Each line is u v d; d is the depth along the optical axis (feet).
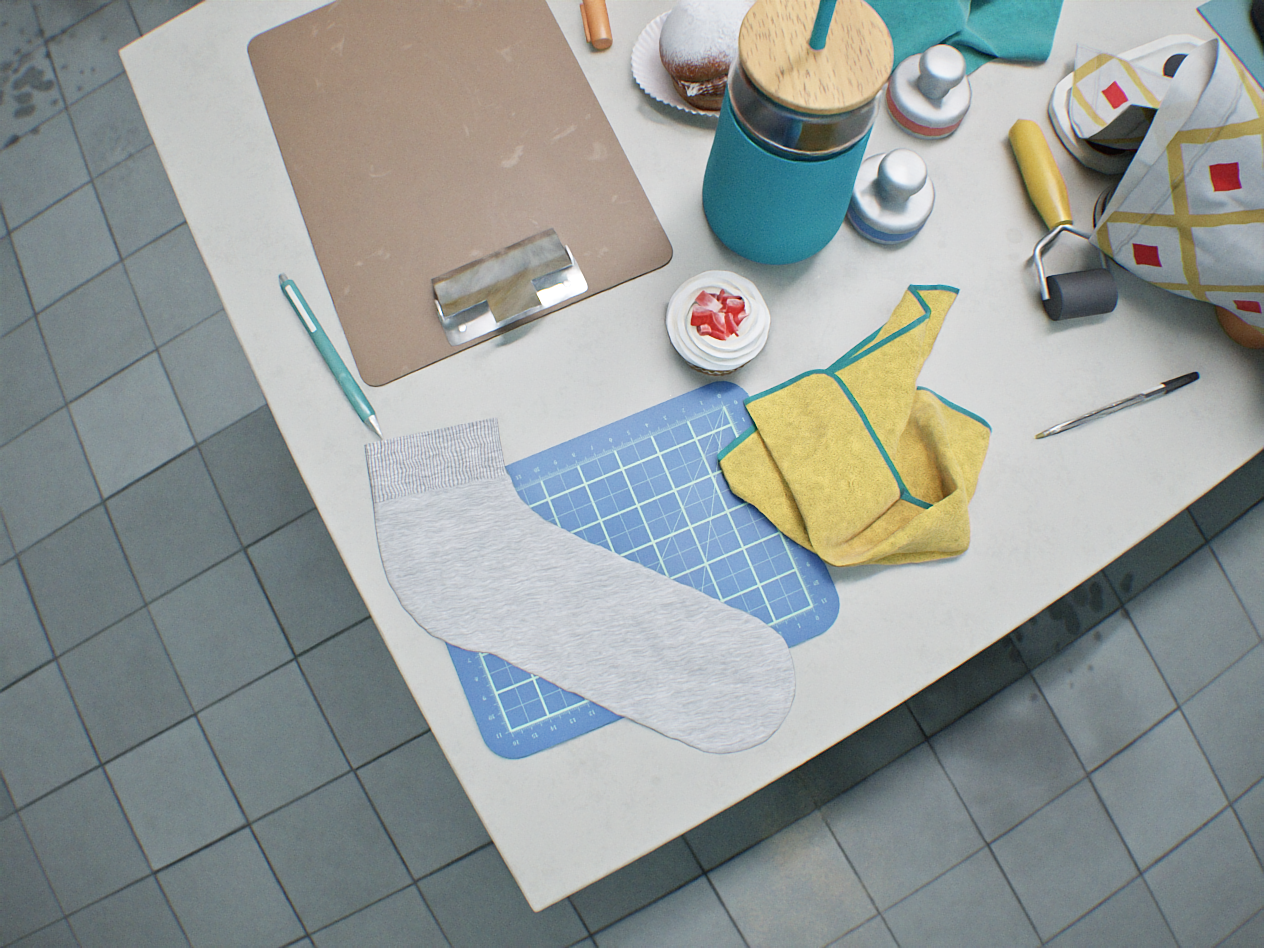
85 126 5.621
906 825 4.636
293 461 5.114
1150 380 2.072
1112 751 4.674
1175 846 4.547
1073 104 2.182
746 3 2.028
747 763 1.923
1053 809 4.623
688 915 4.572
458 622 1.980
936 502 2.002
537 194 2.187
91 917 4.598
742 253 2.060
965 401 2.072
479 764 1.935
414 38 2.291
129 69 2.318
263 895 4.626
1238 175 1.663
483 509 2.029
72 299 5.361
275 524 5.043
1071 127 2.163
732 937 4.541
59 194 5.520
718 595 1.987
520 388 2.101
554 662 1.959
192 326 5.297
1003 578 1.988
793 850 4.628
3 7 5.883
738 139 1.705
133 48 2.333
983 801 4.647
